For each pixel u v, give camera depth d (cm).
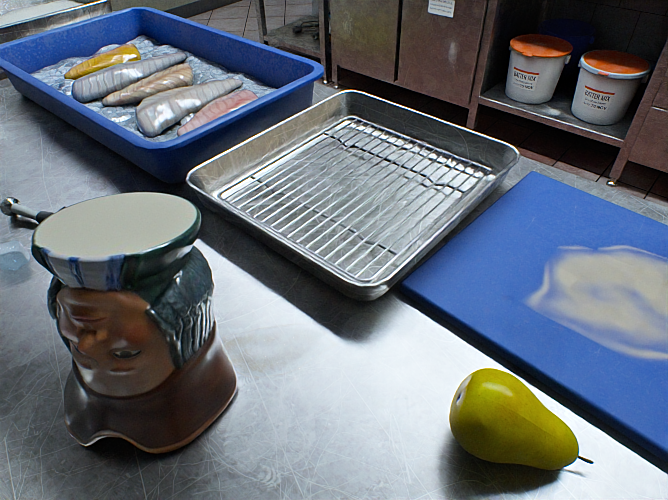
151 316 33.8
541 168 66.8
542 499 35.4
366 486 36.4
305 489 36.3
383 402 41.4
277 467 37.5
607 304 46.9
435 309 47.6
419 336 46.4
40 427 40.4
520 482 36.3
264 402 41.6
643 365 41.9
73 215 36.3
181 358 37.0
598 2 238.2
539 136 247.4
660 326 44.9
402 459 37.8
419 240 56.1
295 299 50.2
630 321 45.3
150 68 85.2
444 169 66.7
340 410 40.9
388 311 48.7
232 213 54.0
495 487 36.1
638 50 237.8
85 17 107.0
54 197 64.2
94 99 80.1
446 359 44.4
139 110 72.1
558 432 34.8
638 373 41.3
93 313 32.2
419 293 48.6
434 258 52.2
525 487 36.1
